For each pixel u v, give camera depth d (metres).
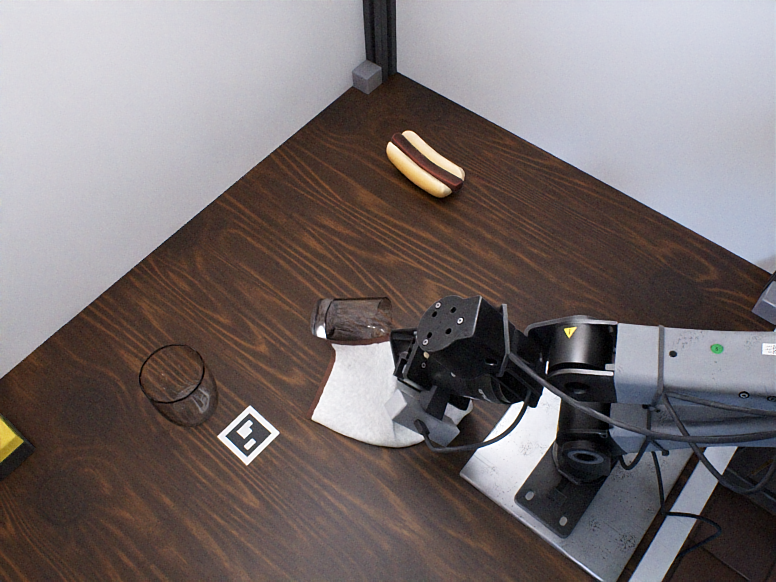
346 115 1.156
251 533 0.792
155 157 0.912
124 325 0.944
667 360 0.565
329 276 0.982
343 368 0.896
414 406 0.693
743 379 0.537
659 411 0.672
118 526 0.798
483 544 0.781
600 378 0.576
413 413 0.694
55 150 0.778
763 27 0.739
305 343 0.924
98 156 0.833
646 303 0.948
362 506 0.806
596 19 0.873
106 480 0.828
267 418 0.868
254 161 1.091
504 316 0.605
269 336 0.931
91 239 0.900
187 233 1.028
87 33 0.729
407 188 1.067
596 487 0.792
